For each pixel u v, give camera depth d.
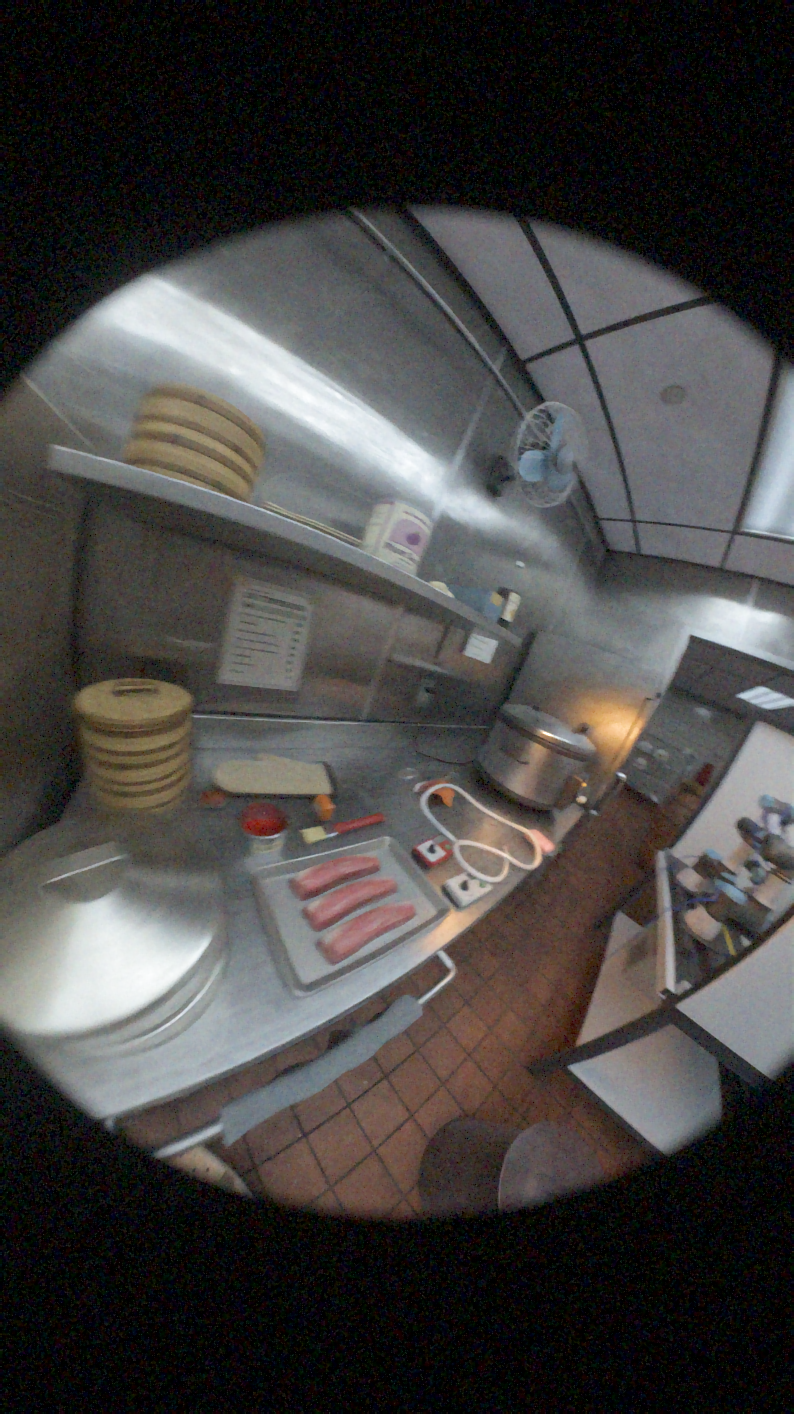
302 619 0.712
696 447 0.577
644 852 2.144
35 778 0.257
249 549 0.544
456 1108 0.434
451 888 0.505
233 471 0.292
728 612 1.129
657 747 4.513
